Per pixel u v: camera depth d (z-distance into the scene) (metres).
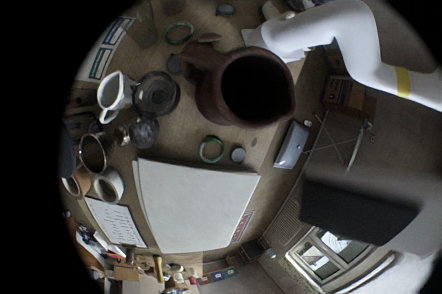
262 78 0.154
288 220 2.076
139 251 0.232
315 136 1.975
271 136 0.378
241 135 0.315
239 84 0.220
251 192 0.405
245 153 0.338
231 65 0.138
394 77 0.053
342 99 1.265
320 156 1.918
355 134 1.408
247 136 0.327
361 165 1.308
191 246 0.356
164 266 0.380
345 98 1.223
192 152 0.254
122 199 0.144
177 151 0.228
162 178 0.202
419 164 0.448
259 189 1.711
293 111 0.142
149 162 0.169
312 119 1.702
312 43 0.115
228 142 0.302
